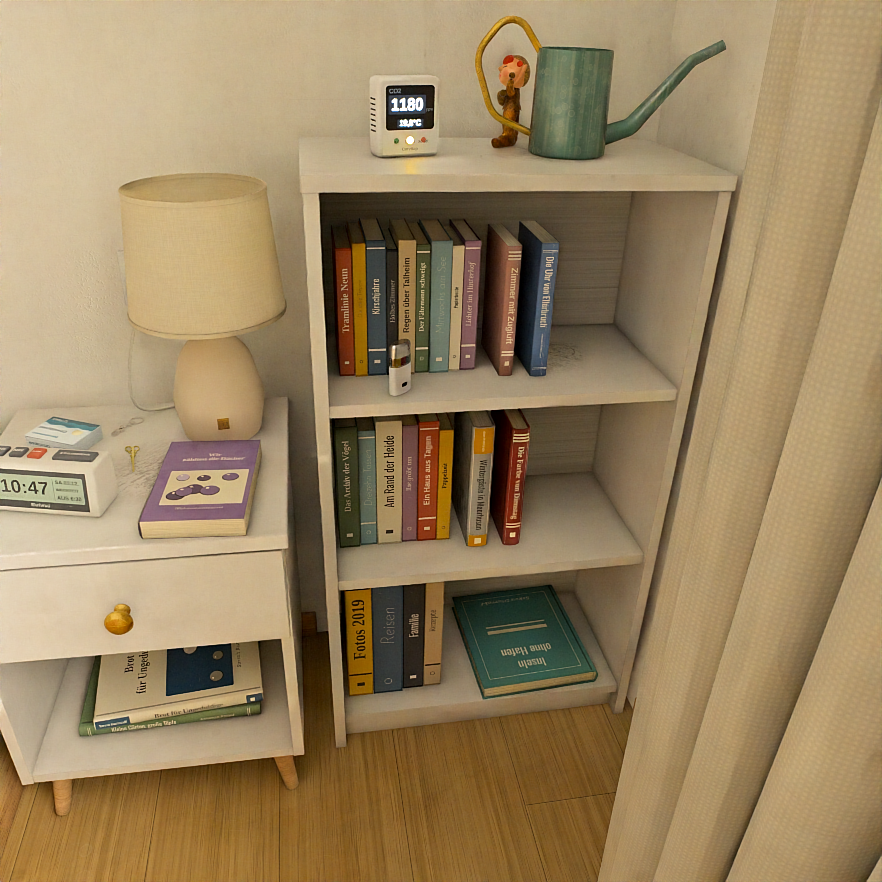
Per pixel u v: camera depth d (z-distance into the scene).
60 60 0.987
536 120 0.965
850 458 0.417
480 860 1.139
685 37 1.059
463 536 1.238
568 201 1.167
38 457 0.938
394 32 1.038
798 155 0.422
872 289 0.375
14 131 1.018
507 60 0.988
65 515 0.953
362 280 1.003
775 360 0.471
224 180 1.059
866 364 0.391
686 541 0.627
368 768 1.273
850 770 0.430
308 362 1.256
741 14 0.921
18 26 0.960
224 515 0.920
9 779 1.161
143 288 0.956
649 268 1.132
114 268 1.130
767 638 0.488
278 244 1.154
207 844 1.146
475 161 0.935
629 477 1.253
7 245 1.088
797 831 0.467
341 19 1.019
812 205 0.425
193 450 1.049
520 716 1.376
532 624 1.443
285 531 0.940
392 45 1.045
